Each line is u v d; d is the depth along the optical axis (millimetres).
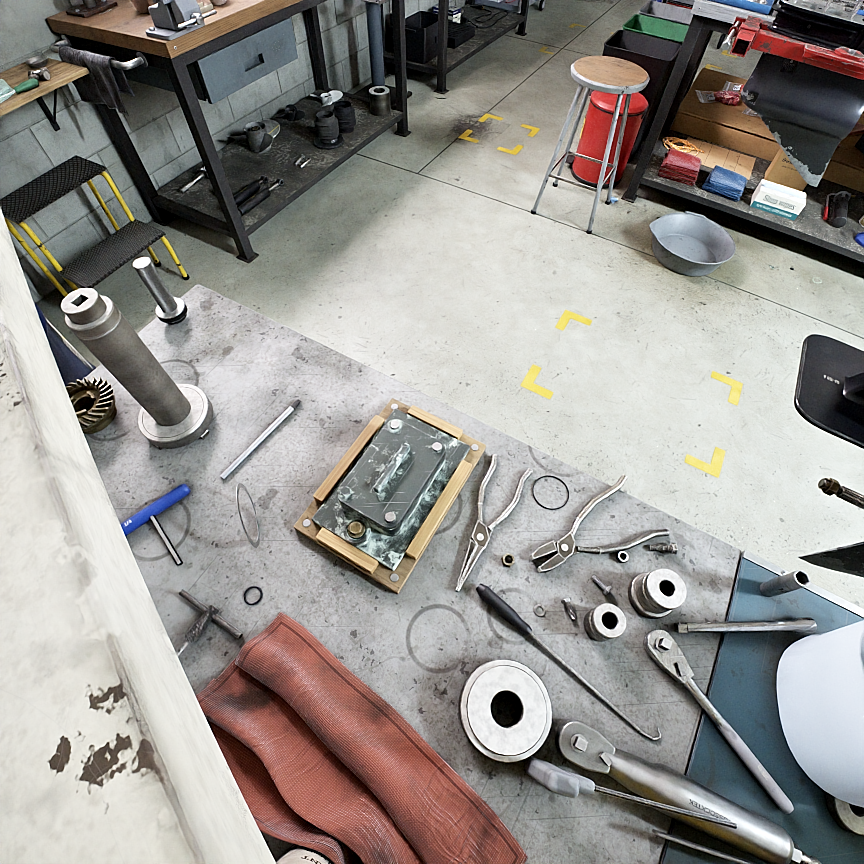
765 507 1537
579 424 1703
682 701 464
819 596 517
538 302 2035
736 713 455
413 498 523
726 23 1717
